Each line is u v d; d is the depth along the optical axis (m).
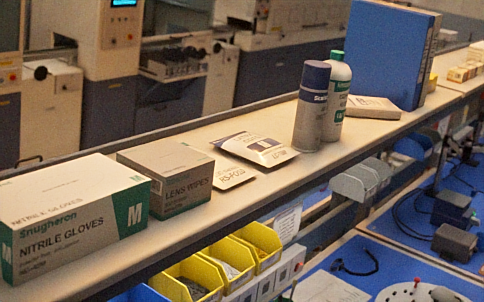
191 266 1.354
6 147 3.786
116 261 0.807
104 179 0.859
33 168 1.002
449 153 3.089
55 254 0.758
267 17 5.991
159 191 0.923
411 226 2.511
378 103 1.685
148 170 0.931
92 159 0.919
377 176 2.007
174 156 0.992
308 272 2.059
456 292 2.003
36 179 0.824
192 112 5.339
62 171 0.862
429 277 2.134
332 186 1.972
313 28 6.794
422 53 1.705
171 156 0.990
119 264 0.801
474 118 3.690
